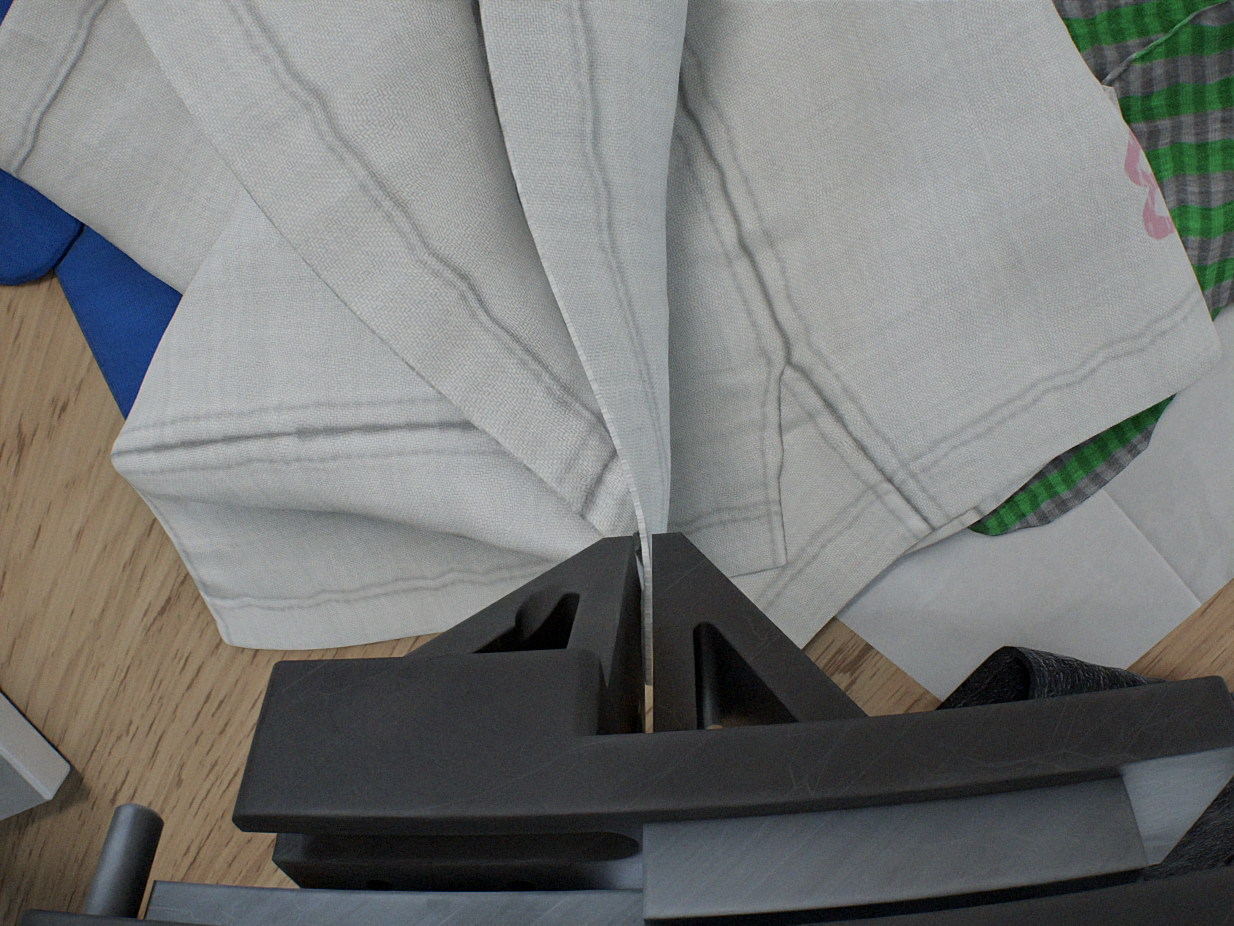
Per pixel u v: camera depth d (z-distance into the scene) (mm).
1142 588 243
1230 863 291
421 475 176
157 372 187
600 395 128
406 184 142
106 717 264
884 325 193
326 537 232
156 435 185
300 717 80
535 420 142
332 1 139
